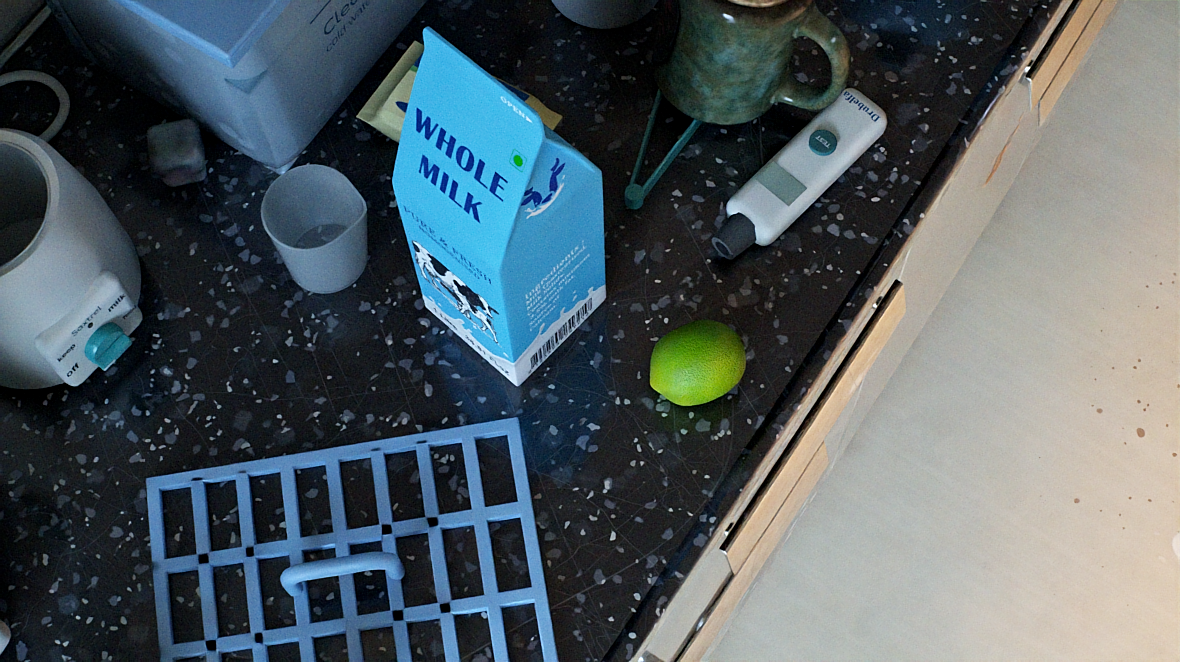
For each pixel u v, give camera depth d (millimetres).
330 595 923
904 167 1029
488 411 967
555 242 861
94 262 916
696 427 961
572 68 1062
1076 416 1926
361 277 1004
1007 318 1978
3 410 971
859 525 1877
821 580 1852
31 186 947
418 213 852
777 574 1855
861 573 1853
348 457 950
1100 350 1959
